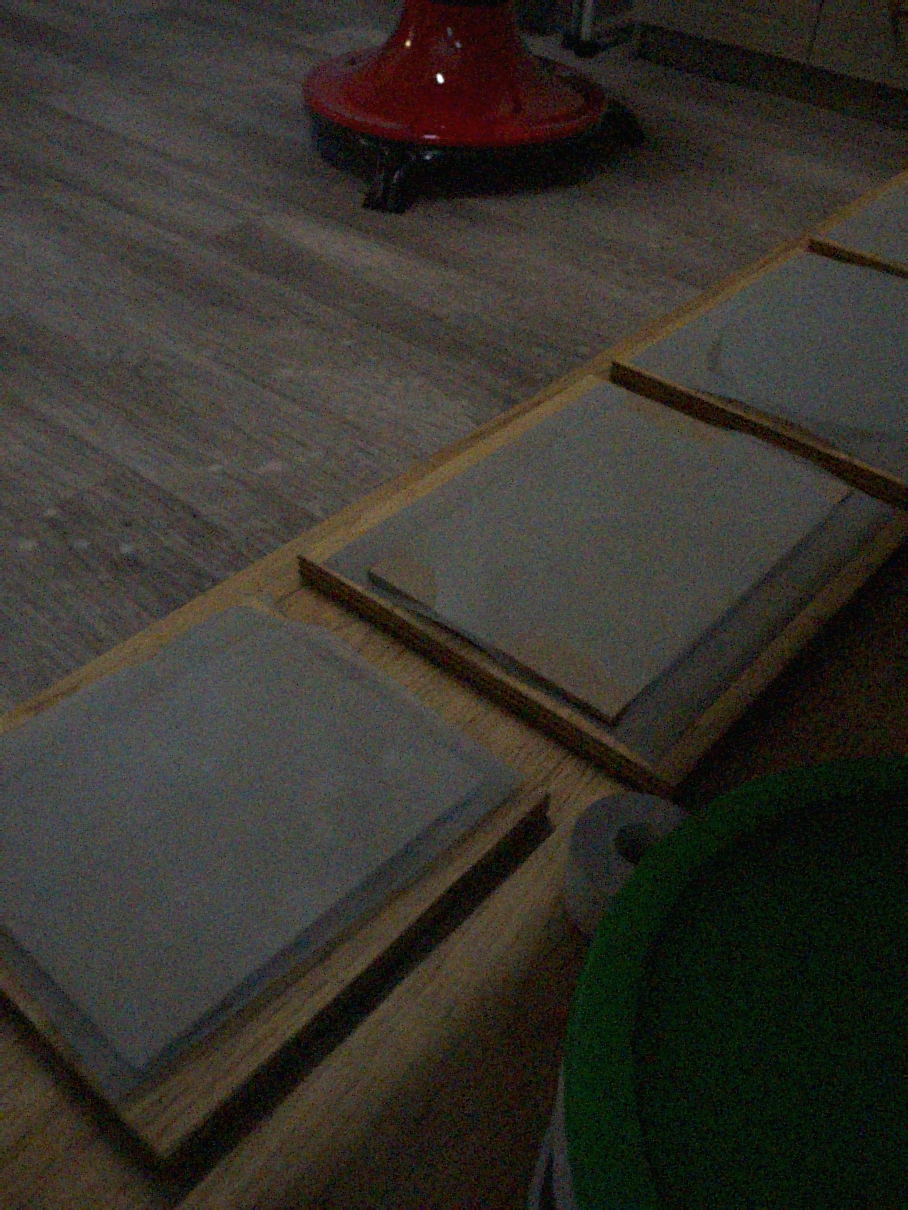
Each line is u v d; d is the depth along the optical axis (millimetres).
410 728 586
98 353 1309
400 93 1721
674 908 311
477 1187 439
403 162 1657
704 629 652
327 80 1816
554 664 625
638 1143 260
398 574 677
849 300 988
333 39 2311
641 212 1700
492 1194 437
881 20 1958
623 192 1756
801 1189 261
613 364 904
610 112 1868
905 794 345
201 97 2003
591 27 2267
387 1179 440
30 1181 433
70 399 1232
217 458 1160
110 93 1997
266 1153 445
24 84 2013
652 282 1519
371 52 1945
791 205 1749
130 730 575
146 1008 463
